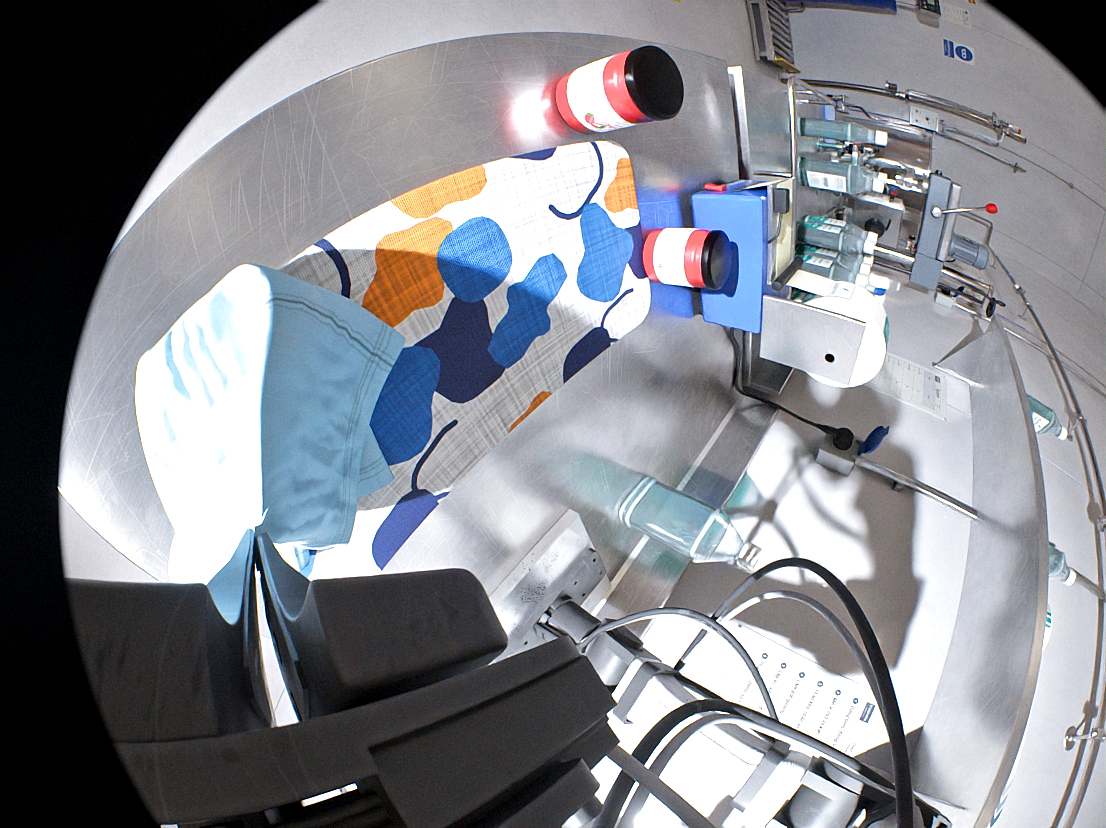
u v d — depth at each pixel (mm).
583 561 428
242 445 82
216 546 60
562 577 413
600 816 77
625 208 258
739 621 577
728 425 722
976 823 151
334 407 120
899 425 741
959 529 570
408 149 98
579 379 324
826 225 615
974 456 640
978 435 641
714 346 551
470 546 288
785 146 440
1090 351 794
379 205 108
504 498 304
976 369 725
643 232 296
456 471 244
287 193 58
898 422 746
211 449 77
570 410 333
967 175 1247
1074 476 532
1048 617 285
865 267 620
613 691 326
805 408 815
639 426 457
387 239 124
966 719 299
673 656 563
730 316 428
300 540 96
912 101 996
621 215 259
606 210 243
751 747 233
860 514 640
